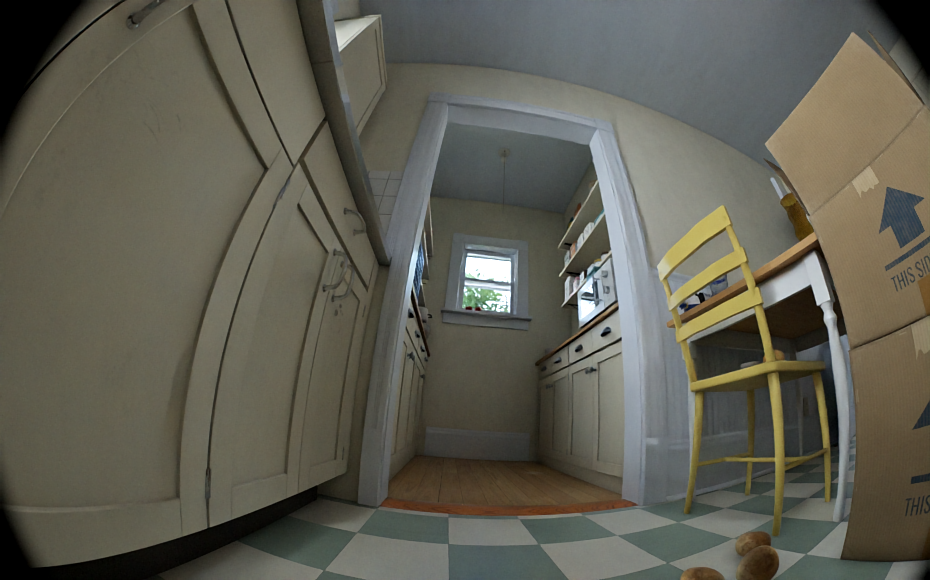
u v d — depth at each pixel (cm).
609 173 145.0
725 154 183.4
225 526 34.6
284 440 50.7
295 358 55.8
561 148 246.4
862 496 16.1
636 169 150.8
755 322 99.4
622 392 126.9
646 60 145.9
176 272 23.1
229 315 33.5
